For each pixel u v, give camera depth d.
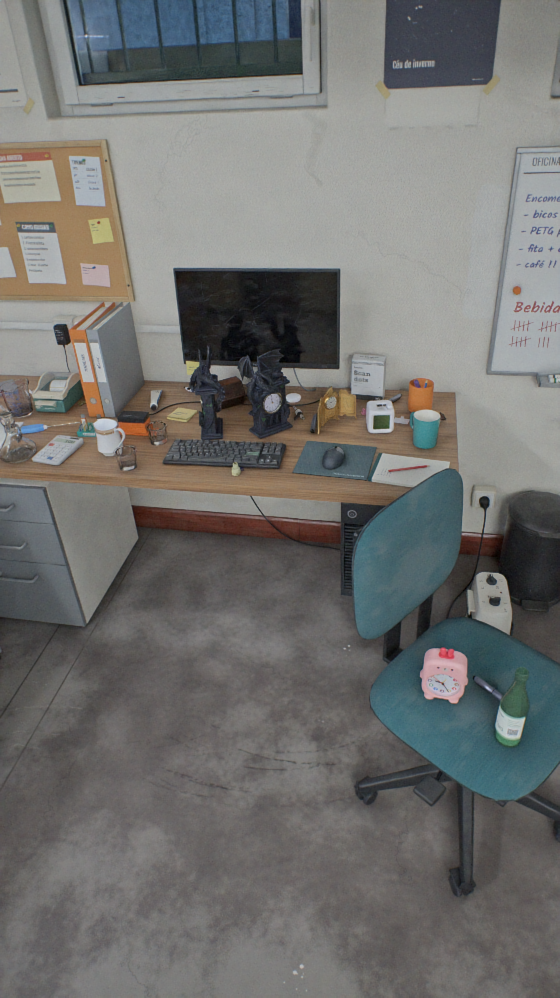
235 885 1.688
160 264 2.290
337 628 2.411
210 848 1.769
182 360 2.484
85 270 2.341
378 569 1.475
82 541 2.385
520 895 1.635
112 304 2.320
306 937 1.582
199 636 2.412
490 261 2.074
